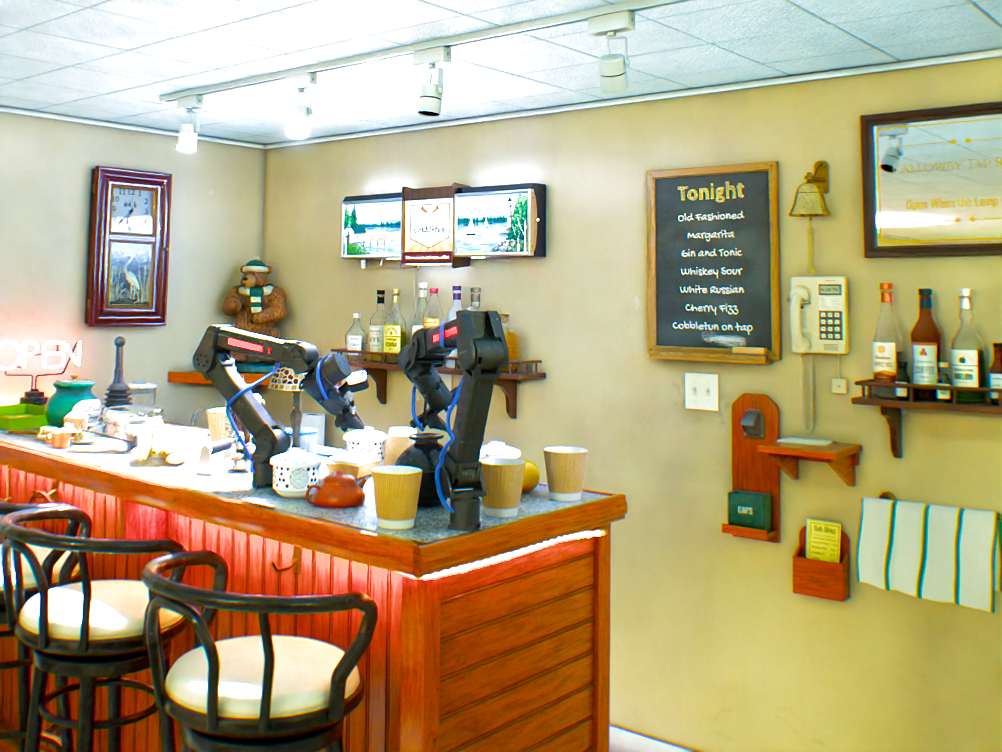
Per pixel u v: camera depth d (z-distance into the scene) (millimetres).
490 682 2097
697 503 3268
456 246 3906
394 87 3471
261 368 4439
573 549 2343
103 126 4233
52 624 2203
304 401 4526
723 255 3284
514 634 2166
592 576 2393
